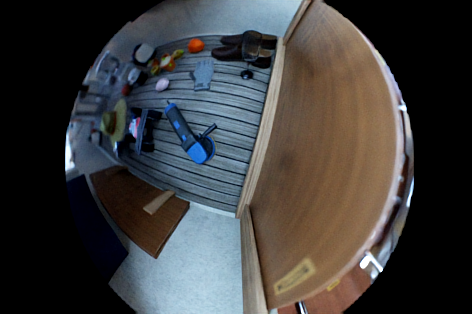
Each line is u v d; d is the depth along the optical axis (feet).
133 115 1.069
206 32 0.837
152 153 1.285
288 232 0.333
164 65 0.805
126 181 1.006
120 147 0.979
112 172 0.854
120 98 0.964
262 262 0.405
